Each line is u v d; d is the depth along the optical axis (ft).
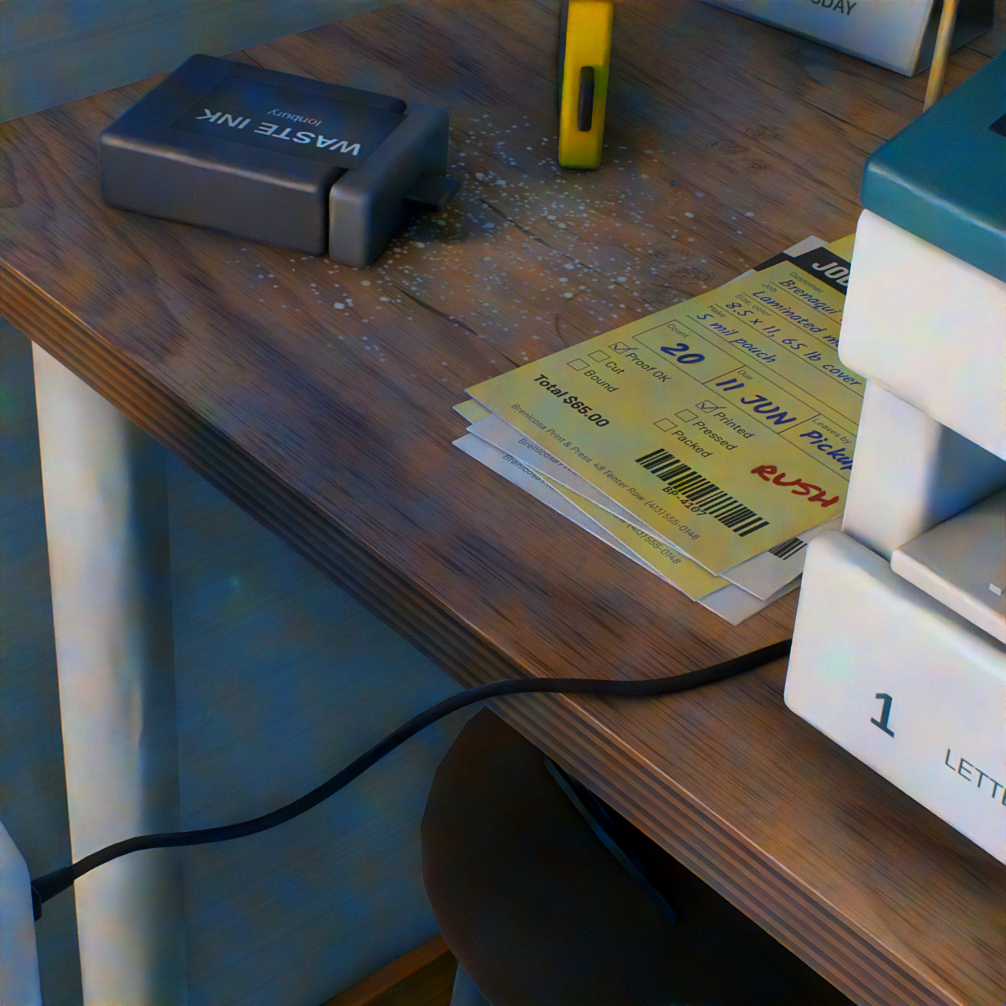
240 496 2.831
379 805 5.307
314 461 2.762
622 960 3.379
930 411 2.066
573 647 2.506
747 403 2.897
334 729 5.055
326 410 2.852
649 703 2.438
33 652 4.317
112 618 3.717
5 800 4.456
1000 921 2.208
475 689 2.464
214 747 4.807
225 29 3.921
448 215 3.267
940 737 2.207
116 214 3.218
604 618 2.550
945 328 2.014
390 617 2.658
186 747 4.746
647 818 2.404
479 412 2.857
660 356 2.975
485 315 3.054
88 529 3.613
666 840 2.391
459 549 2.637
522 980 3.338
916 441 2.165
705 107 3.589
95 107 3.477
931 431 2.151
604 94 3.331
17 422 4.023
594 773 2.450
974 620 2.134
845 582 2.232
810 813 2.315
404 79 3.611
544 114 3.539
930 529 2.216
